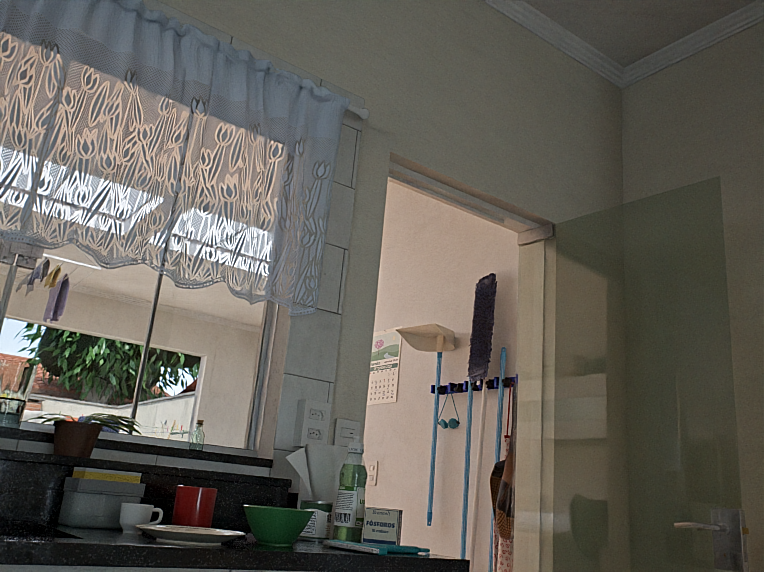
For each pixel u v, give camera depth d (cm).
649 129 305.0
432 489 328.7
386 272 414.1
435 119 247.7
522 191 268.0
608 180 303.3
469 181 251.8
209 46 190.8
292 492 186.6
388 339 394.7
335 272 208.7
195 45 188.9
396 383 378.2
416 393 362.9
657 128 301.6
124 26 179.6
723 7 276.9
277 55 212.7
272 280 190.1
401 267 402.7
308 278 202.7
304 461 172.3
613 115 315.5
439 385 343.7
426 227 392.4
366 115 219.0
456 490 321.7
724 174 270.6
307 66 218.7
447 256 370.3
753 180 260.4
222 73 192.8
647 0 276.7
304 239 199.8
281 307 203.4
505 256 333.9
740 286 254.3
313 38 222.3
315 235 207.0
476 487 301.6
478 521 306.0
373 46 236.9
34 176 157.3
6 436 149.9
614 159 309.1
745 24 278.0
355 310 211.2
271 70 201.7
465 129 255.9
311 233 206.3
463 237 363.4
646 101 310.1
